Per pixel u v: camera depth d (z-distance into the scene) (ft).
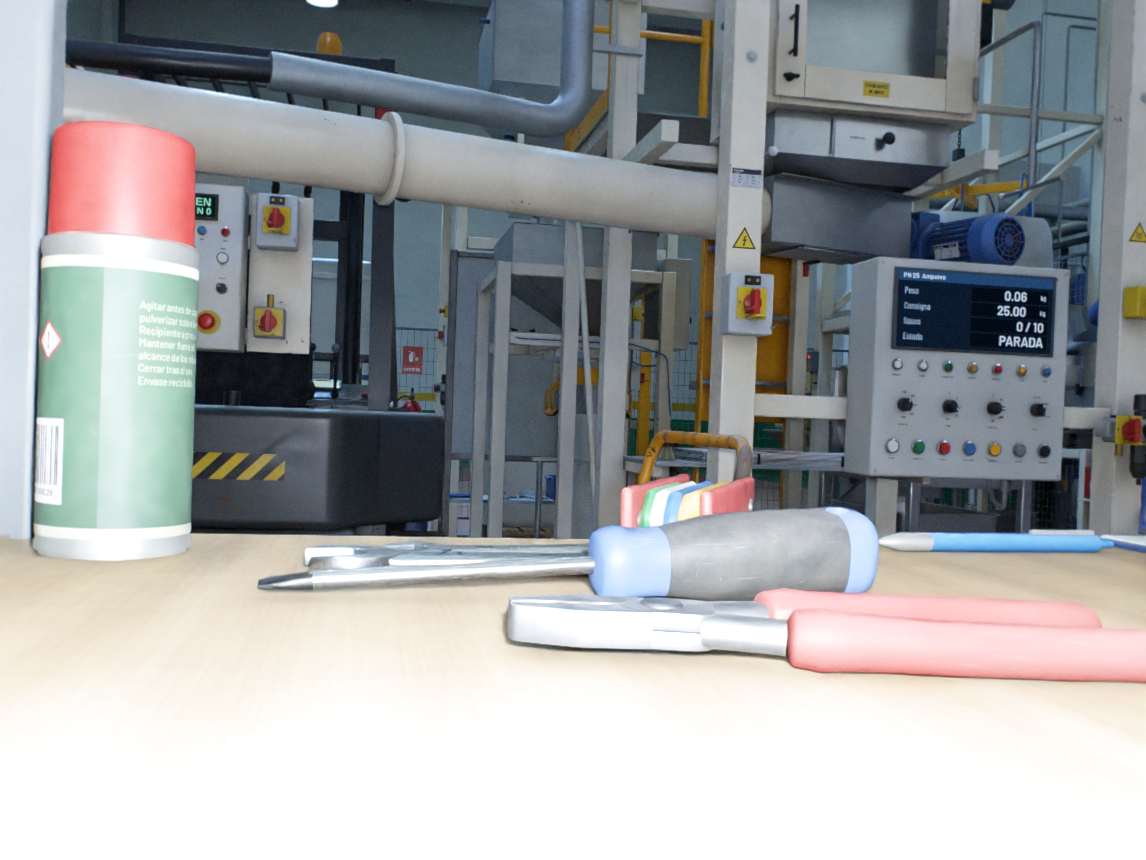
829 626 0.853
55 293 1.345
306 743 0.639
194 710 0.699
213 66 8.236
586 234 15.319
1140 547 1.886
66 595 1.092
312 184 7.848
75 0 49.206
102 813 0.519
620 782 0.591
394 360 15.105
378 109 11.098
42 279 1.372
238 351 8.640
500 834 0.527
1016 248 9.677
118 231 1.342
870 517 12.125
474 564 1.154
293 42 59.188
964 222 9.902
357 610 1.068
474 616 1.059
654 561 1.166
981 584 1.412
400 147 7.819
